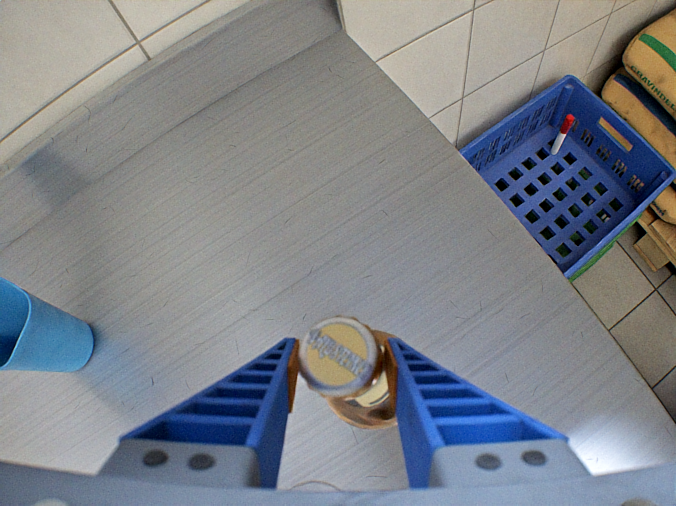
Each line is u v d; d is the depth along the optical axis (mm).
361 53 466
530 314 355
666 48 838
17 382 389
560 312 352
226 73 444
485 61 727
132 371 380
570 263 909
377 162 418
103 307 404
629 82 987
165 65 395
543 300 357
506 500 57
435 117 789
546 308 354
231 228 414
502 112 921
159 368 378
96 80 384
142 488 58
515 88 865
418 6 539
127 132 431
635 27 940
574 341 342
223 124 456
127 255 419
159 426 89
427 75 673
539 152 1133
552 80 928
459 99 783
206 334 383
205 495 57
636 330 1169
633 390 323
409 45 594
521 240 376
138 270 412
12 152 383
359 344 135
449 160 410
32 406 379
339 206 408
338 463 335
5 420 377
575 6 729
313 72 465
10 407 381
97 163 438
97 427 366
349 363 134
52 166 405
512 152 1012
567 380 333
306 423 348
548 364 339
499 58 742
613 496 55
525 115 893
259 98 462
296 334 373
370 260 387
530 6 661
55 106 377
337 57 468
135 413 366
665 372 1118
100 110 391
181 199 432
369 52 564
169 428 91
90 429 366
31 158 382
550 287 360
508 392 337
